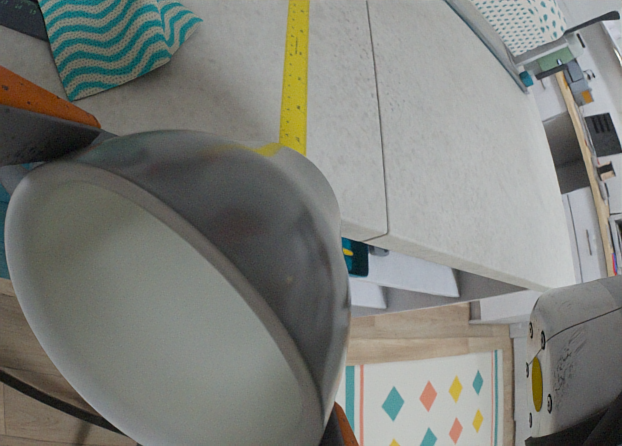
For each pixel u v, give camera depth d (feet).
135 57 0.559
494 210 1.485
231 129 0.707
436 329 6.252
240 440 0.284
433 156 1.218
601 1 2.302
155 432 0.296
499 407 7.331
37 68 0.466
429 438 5.483
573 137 6.966
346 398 4.555
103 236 0.329
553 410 0.434
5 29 0.426
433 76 1.414
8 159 0.168
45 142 0.193
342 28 1.061
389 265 2.539
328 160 0.867
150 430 0.296
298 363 0.172
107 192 0.299
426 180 1.145
